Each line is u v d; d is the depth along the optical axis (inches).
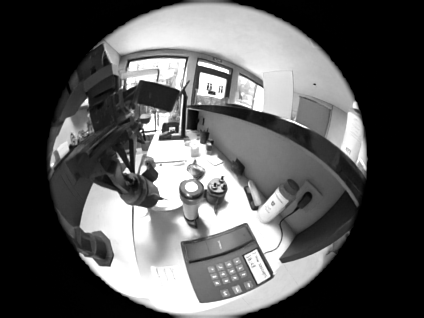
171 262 4.64
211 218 10.17
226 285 2.25
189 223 8.73
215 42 27.62
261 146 14.14
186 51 39.95
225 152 24.92
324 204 3.70
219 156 24.52
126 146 67.72
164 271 3.45
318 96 29.28
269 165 12.94
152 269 3.19
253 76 71.82
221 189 10.31
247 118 9.29
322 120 3.20
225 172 18.37
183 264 4.73
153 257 4.52
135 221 7.39
